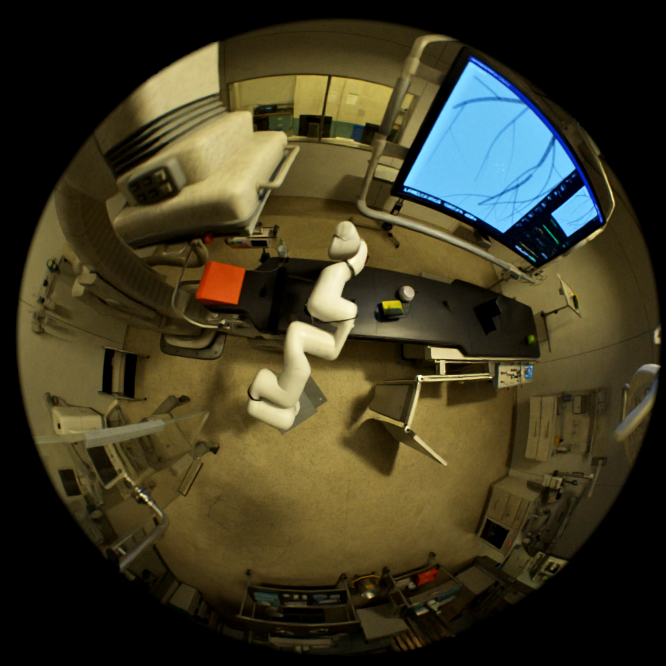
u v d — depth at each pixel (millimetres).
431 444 1757
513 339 1223
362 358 1869
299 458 1531
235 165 232
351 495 1498
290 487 1433
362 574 1131
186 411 1427
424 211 2349
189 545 852
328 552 1231
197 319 1202
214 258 1862
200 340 1545
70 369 469
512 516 992
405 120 1032
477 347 1111
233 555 983
